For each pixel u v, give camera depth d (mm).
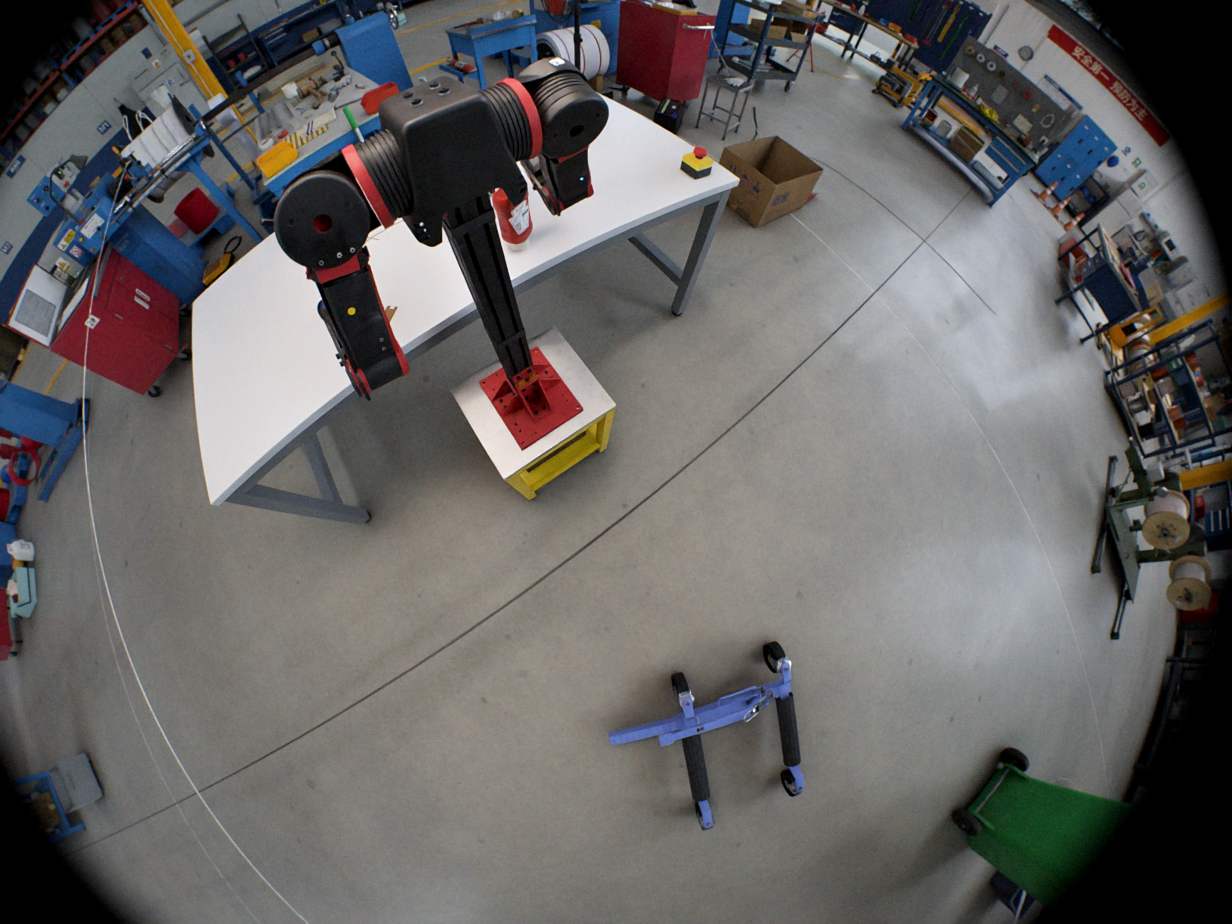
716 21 2481
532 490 1247
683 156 845
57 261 730
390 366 449
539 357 1004
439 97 245
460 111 248
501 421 962
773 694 1062
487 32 1316
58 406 1249
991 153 1840
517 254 786
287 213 239
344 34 1215
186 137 1011
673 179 875
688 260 1275
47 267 685
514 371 807
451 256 790
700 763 969
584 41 1637
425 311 743
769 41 1892
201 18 2080
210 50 2632
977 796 798
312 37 3846
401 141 247
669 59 1733
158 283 1417
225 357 733
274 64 3978
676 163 901
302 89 1136
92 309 852
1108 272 1169
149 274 1351
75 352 866
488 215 402
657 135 953
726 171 897
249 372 715
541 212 829
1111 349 1605
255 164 2158
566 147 367
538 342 1030
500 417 965
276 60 3696
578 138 360
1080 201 2526
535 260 779
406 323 736
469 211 382
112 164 2761
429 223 340
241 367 721
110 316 967
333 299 334
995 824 575
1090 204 2273
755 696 1061
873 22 2515
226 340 750
